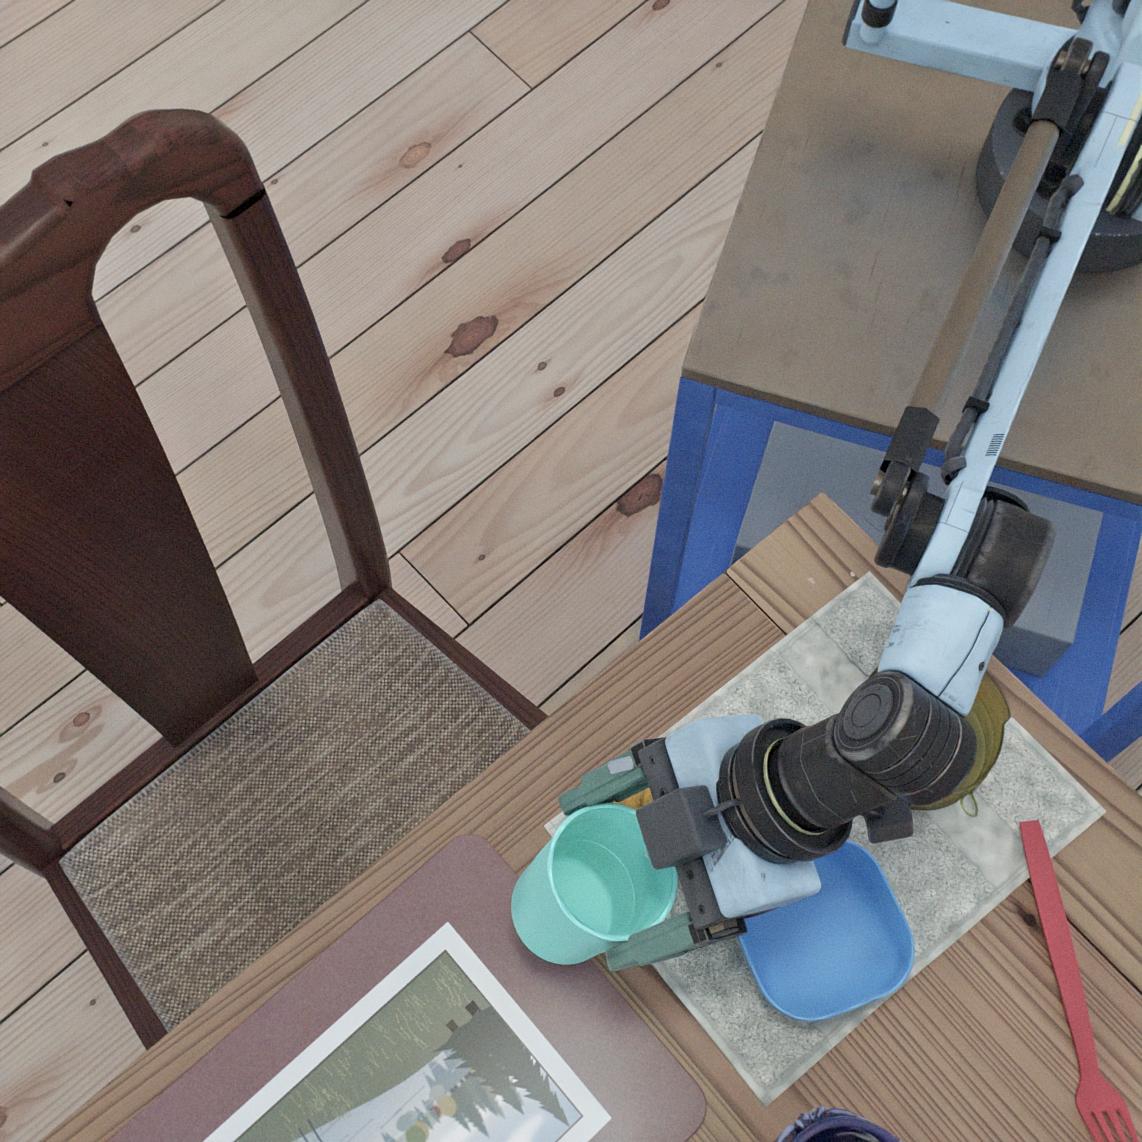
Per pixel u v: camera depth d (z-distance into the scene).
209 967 1.257
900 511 0.699
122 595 1.111
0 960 1.724
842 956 0.961
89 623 1.106
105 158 0.881
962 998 0.961
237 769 1.319
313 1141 0.927
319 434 1.135
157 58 2.184
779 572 1.068
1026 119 1.133
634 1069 0.941
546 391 1.989
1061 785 1.007
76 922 1.294
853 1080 0.944
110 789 1.324
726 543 1.667
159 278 2.052
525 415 1.976
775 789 0.731
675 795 0.746
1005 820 0.998
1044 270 0.778
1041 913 0.965
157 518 1.082
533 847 0.996
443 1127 0.929
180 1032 0.955
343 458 1.177
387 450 1.958
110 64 2.179
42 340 0.915
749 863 0.741
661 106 2.154
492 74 2.175
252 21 2.208
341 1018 0.952
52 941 1.731
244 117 2.148
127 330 2.023
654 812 0.757
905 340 1.130
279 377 1.094
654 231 2.079
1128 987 0.965
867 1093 0.941
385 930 0.972
